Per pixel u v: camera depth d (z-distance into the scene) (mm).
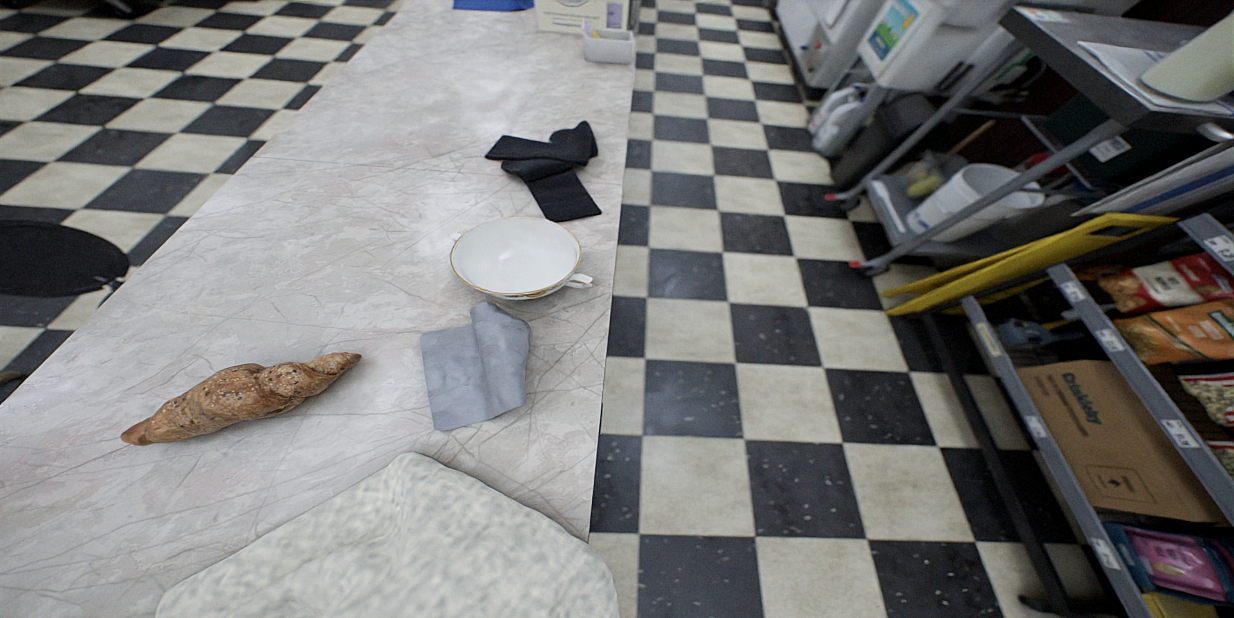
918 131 1158
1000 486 948
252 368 285
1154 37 815
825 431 1047
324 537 253
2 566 236
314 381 290
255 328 338
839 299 1314
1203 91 600
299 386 284
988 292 1026
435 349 331
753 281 1328
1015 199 1086
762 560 866
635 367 1109
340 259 387
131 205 1296
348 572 213
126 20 1981
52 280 742
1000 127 1554
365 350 335
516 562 229
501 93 586
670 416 1036
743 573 849
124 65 1753
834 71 1893
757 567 858
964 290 1102
